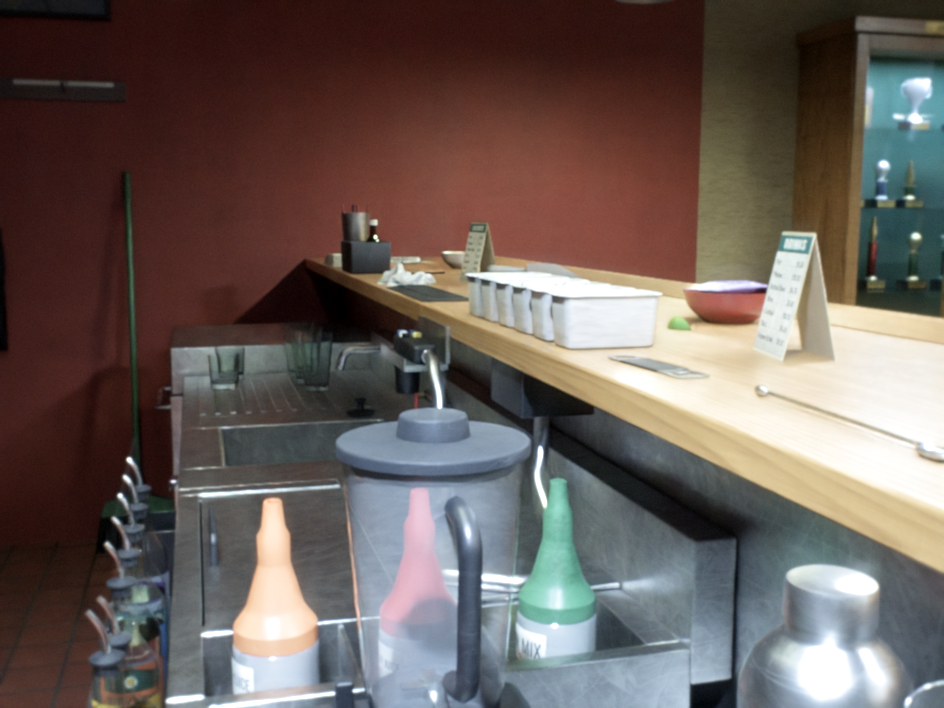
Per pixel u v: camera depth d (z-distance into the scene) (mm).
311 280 3986
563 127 4172
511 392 1443
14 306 3715
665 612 1143
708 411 891
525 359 1344
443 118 4036
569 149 4191
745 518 1068
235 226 3882
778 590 1011
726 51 4316
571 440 1544
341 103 3924
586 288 1436
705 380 1057
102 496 3889
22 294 3717
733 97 4353
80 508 3873
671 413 933
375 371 2961
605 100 4204
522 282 1496
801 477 734
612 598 1229
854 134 4077
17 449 3785
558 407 1417
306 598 1235
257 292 3938
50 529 3855
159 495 3798
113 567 3585
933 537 603
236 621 1055
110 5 3651
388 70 3954
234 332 3279
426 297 2032
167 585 1630
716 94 4330
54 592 3347
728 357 1227
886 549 849
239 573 1320
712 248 4423
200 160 3816
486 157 4104
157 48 3724
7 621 3109
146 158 3765
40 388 3777
